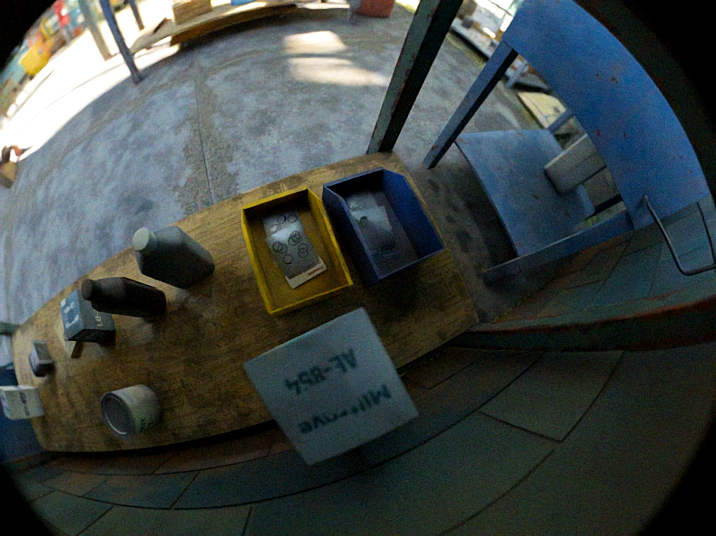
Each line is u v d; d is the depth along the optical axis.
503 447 0.232
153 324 0.497
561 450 0.160
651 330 0.137
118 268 0.507
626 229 0.289
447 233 0.870
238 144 0.846
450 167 0.942
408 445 0.351
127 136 0.797
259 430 0.653
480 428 0.304
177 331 0.505
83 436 0.357
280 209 0.595
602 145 0.276
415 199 0.513
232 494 0.311
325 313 0.562
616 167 0.265
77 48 1.014
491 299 0.840
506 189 0.739
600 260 0.652
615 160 0.260
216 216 0.575
